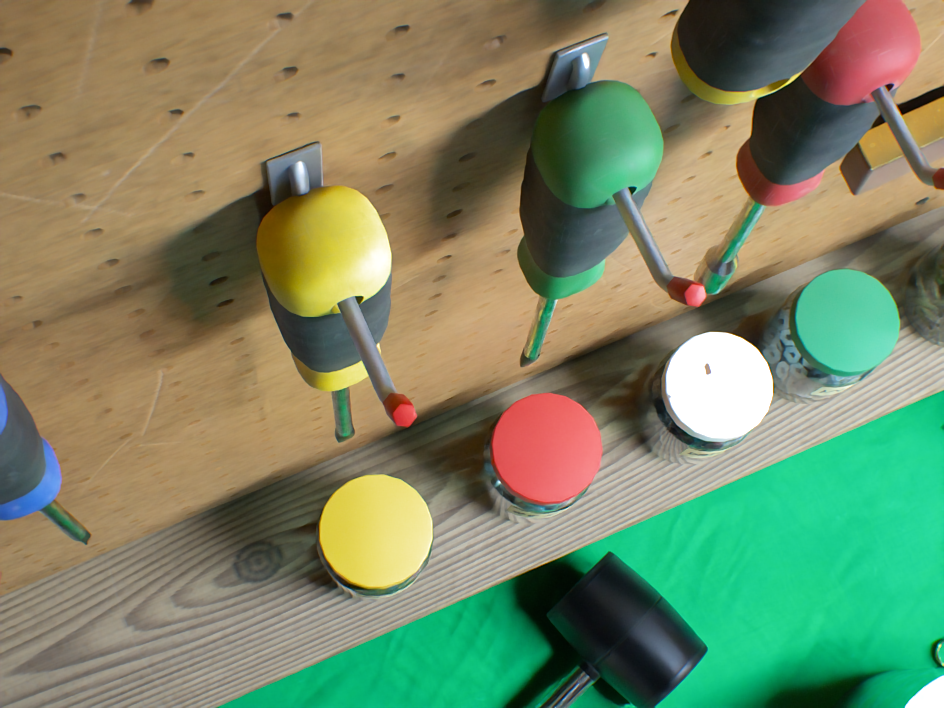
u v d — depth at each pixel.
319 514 0.846
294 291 0.367
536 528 0.854
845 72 0.390
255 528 0.841
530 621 1.034
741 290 0.894
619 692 0.992
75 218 0.341
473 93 0.373
